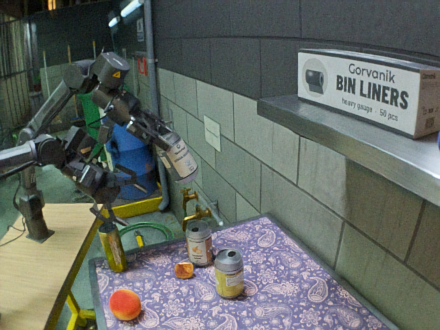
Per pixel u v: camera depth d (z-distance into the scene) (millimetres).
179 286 736
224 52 1129
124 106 661
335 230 742
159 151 701
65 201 2844
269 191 1030
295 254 826
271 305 664
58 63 4746
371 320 576
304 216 864
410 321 515
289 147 873
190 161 718
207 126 1442
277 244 874
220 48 1153
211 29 1192
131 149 2422
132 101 671
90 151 720
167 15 1721
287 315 630
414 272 509
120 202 2565
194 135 1661
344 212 701
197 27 1324
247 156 1131
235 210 1336
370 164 333
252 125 1050
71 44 4724
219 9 1087
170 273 780
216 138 1367
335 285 699
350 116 432
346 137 363
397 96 345
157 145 675
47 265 834
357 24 539
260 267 789
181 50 1595
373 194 603
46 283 760
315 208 809
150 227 2442
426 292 477
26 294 707
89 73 639
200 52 1351
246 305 670
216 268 661
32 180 875
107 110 627
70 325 1338
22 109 6484
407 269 527
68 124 5198
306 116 436
